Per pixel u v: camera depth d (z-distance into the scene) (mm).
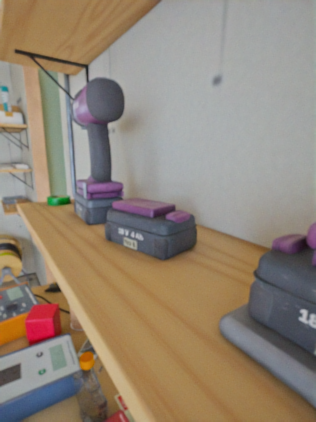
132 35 545
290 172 300
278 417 118
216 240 363
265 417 118
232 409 121
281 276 141
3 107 1997
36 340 724
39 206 583
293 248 155
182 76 432
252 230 357
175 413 119
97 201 427
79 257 298
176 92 451
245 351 150
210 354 154
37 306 763
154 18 474
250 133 338
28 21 524
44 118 2072
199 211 445
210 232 401
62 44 628
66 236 373
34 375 579
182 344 162
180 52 428
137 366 145
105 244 342
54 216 491
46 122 2087
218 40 360
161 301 210
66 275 253
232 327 159
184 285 237
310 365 128
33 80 1845
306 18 265
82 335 792
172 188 501
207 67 384
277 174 314
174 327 179
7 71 2410
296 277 134
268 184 327
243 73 334
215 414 119
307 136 279
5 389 545
